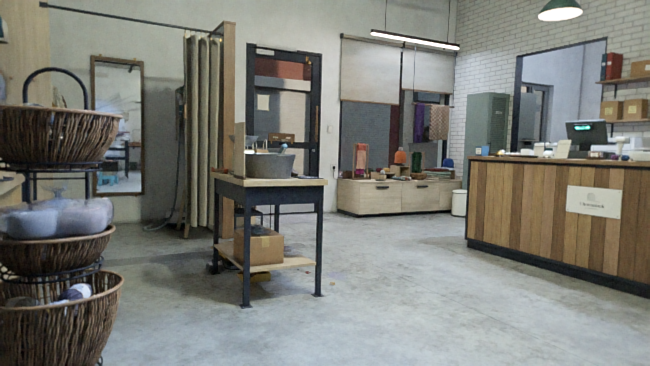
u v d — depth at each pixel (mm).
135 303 2552
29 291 1458
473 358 1991
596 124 3475
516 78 6187
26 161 1213
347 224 5373
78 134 1224
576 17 5427
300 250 3947
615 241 3080
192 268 3288
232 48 4238
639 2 4826
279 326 2271
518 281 3205
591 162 3193
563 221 3408
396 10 6594
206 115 4093
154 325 2251
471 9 6889
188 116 4182
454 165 7222
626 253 3023
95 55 4799
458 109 7139
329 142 6232
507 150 6306
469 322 2404
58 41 4637
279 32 5756
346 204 6123
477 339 2192
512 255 3833
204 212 4153
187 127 4193
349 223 5449
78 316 1243
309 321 2345
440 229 5221
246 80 5597
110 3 4830
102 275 1519
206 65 4063
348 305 2600
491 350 2078
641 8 4809
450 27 7111
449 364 1927
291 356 1952
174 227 4880
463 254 3984
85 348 1289
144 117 5070
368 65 6405
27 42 3505
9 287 1408
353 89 6314
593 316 2571
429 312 2530
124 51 4926
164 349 1994
